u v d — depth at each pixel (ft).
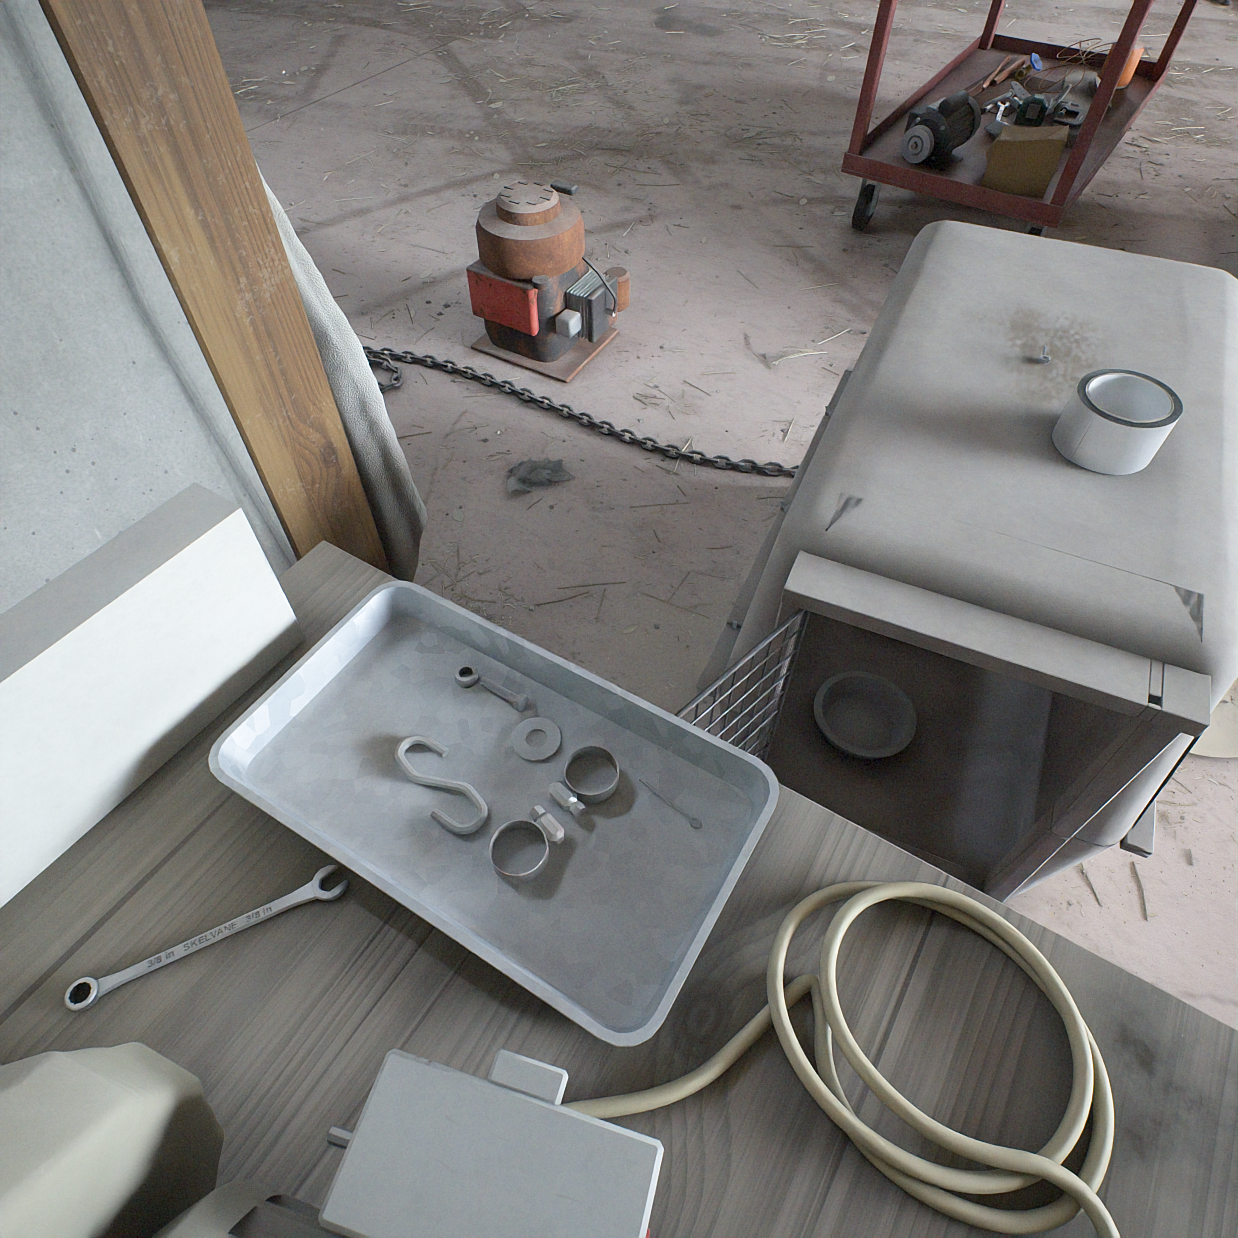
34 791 1.477
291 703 1.738
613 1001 1.407
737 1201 1.247
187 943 1.472
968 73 9.066
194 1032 1.395
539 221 6.148
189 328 2.812
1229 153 9.249
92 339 2.568
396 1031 1.392
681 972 1.354
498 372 6.863
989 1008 1.412
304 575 2.030
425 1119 0.960
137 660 1.537
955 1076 1.349
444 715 1.762
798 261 7.943
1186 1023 1.399
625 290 6.912
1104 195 8.696
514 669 1.821
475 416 6.503
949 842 4.276
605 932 1.478
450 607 1.838
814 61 11.114
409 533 4.230
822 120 9.949
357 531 3.970
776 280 7.734
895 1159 1.237
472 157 9.381
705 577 5.442
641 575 5.455
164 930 1.499
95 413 2.677
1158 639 2.597
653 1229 1.227
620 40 11.653
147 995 1.432
